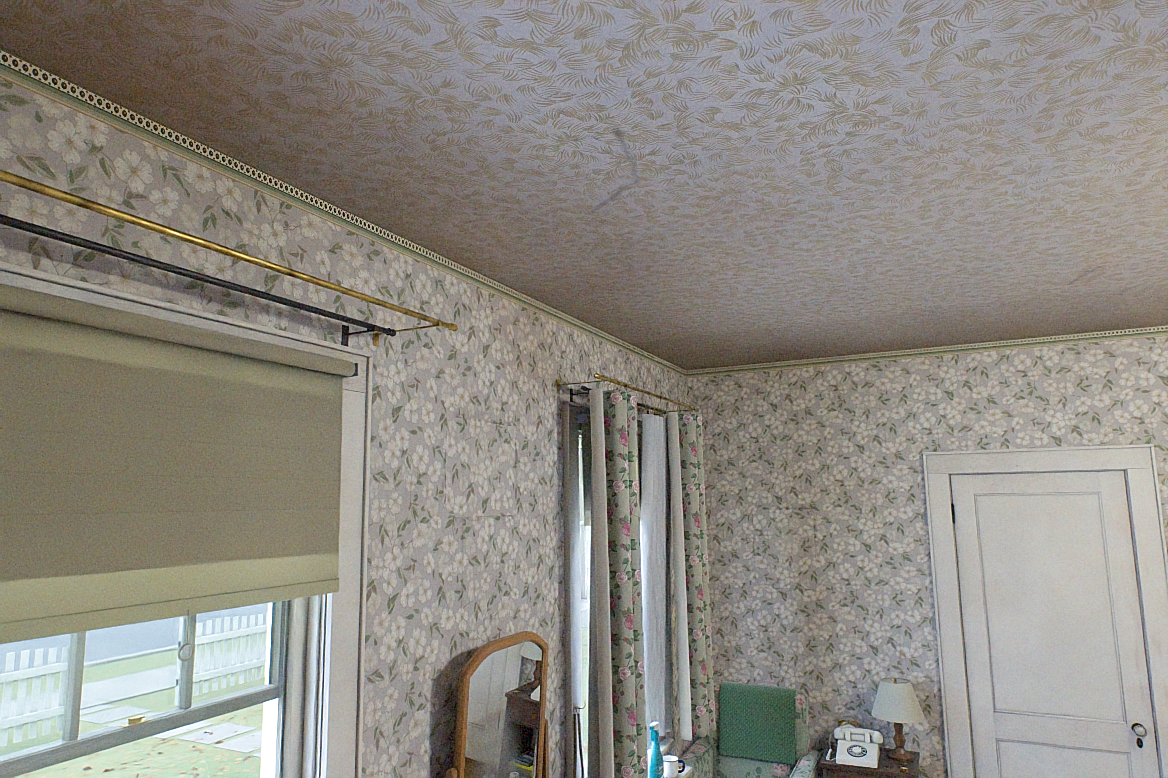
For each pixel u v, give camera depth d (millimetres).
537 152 1745
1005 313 3351
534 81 1451
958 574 3913
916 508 4005
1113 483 3637
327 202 2007
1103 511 3641
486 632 2519
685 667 3617
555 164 1808
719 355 4229
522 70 1413
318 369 1855
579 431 3267
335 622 1894
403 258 2276
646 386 4038
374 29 1285
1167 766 3401
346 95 1491
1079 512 3692
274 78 1428
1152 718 3462
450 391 2440
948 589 3875
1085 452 3686
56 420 1324
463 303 2545
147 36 1295
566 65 1399
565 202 2039
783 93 1507
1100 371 3716
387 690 2071
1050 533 3735
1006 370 3898
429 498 2300
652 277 2734
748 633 4310
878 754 3702
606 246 2395
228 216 1721
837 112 1584
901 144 1732
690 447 3812
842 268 2660
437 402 2373
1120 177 1929
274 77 1424
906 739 3891
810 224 2229
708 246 2409
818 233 2305
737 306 3162
